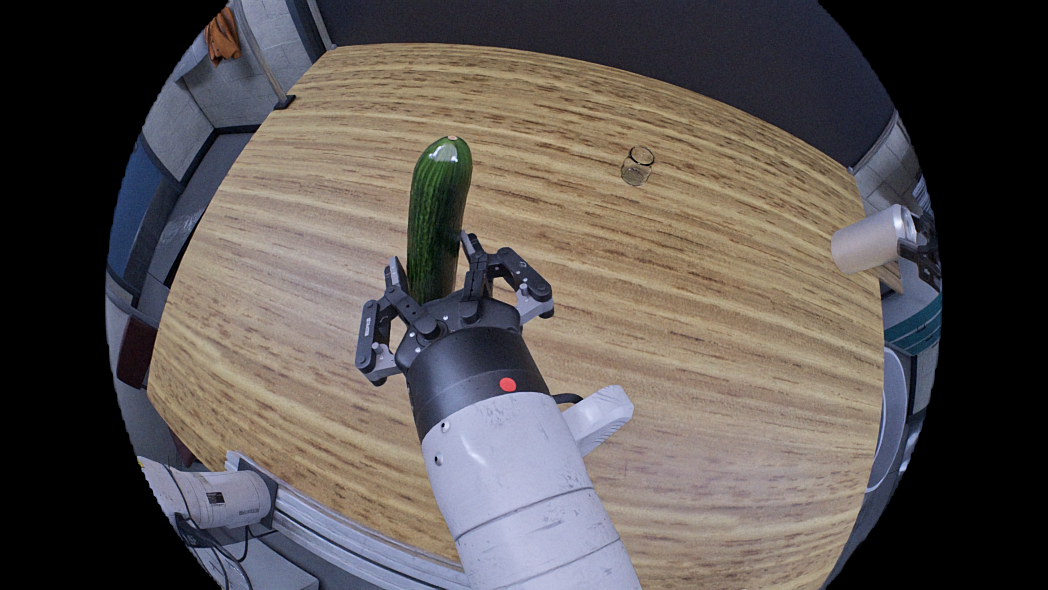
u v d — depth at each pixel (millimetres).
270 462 490
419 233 240
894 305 1238
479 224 648
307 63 1359
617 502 486
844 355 558
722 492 483
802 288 610
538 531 109
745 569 424
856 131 611
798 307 596
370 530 452
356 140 731
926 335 1055
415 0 722
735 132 758
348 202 669
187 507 216
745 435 515
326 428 518
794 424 516
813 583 364
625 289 606
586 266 620
